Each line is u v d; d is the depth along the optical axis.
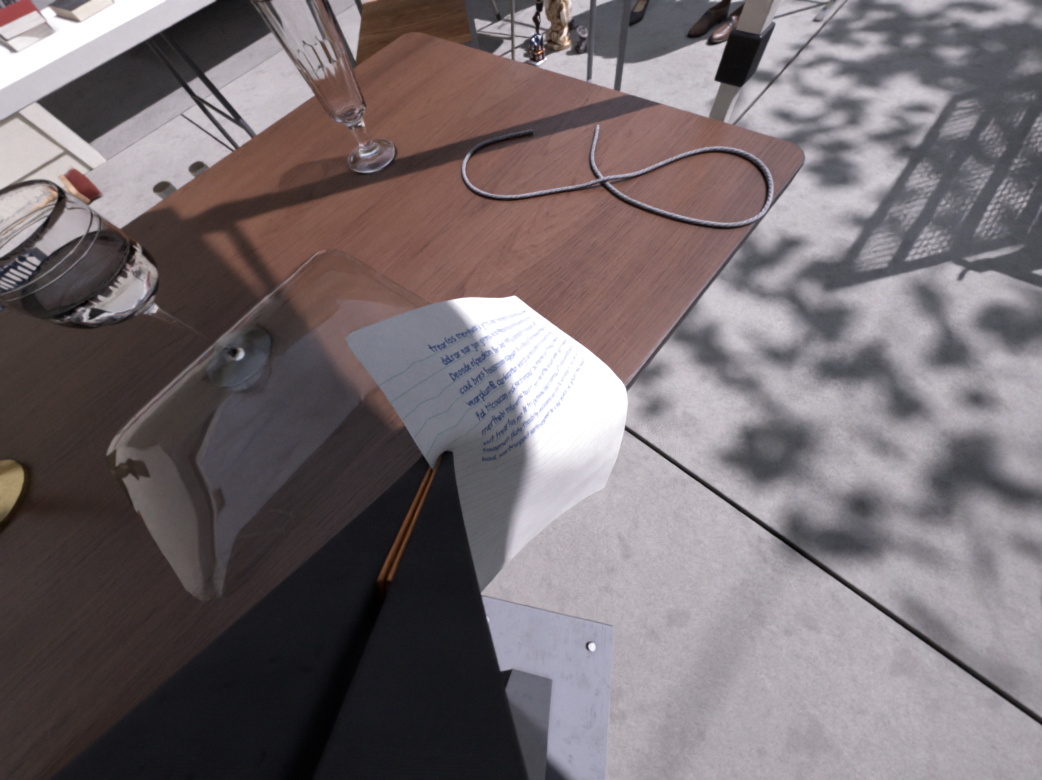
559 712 0.777
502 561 0.293
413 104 0.549
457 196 0.445
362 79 0.605
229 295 0.428
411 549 0.087
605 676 0.792
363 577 0.078
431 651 0.063
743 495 0.914
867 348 1.027
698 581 0.851
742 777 0.707
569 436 0.228
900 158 1.299
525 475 0.203
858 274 1.129
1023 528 0.807
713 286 1.185
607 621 0.844
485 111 0.514
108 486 0.341
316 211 0.472
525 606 0.869
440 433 0.131
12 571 0.318
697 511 0.914
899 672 0.738
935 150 1.292
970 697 0.709
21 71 0.859
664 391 1.058
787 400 0.998
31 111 1.848
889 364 1.000
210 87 1.186
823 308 1.097
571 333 0.339
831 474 0.906
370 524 0.095
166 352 0.403
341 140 0.535
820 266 1.160
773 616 0.804
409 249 0.418
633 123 0.456
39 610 0.300
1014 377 0.941
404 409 0.124
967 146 1.279
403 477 0.118
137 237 0.505
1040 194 1.157
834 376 1.007
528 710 0.654
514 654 0.832
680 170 0.409
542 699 0.704
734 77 0.457
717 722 0.745
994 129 1.294
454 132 0.503
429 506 0.104
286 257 0.442
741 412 1.002
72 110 2.517
